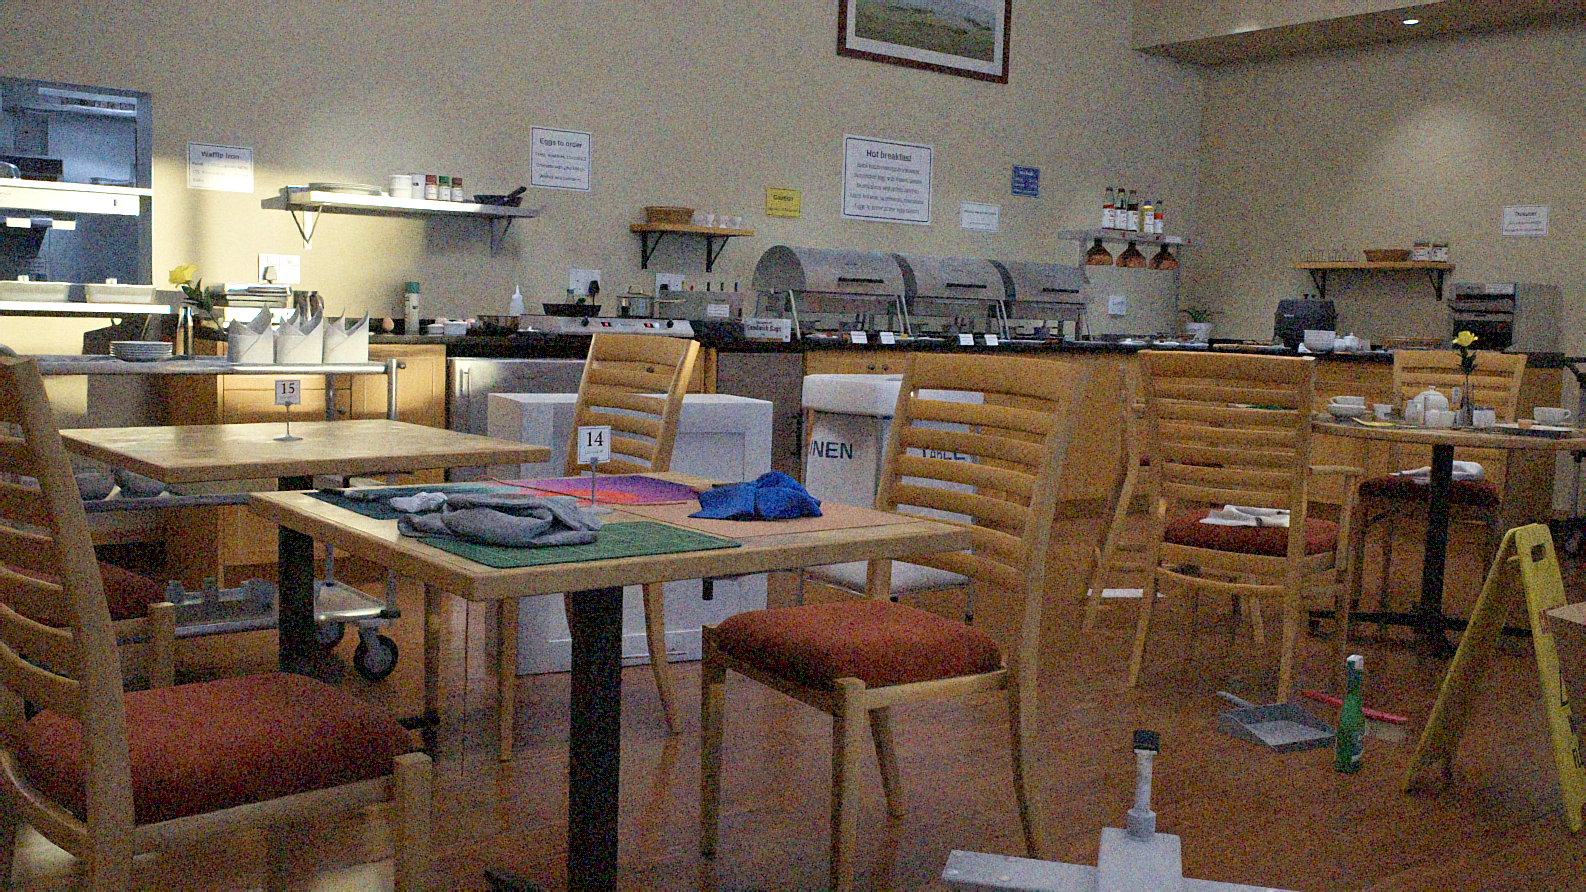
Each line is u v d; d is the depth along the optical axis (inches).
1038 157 320.63
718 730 107.08
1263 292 342.52
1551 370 285.94
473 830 111.12
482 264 241.03
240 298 198.50
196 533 200.57
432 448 118.90
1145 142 342.58
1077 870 91.36
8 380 59.36
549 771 125.73
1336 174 326.70
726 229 258.82
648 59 257.01
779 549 75.17
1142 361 157.93
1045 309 296.07
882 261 268.65
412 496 89.53
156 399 211.32
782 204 278.04
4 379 59.85
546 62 244.82
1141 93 340.06
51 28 198.46
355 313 228.46
